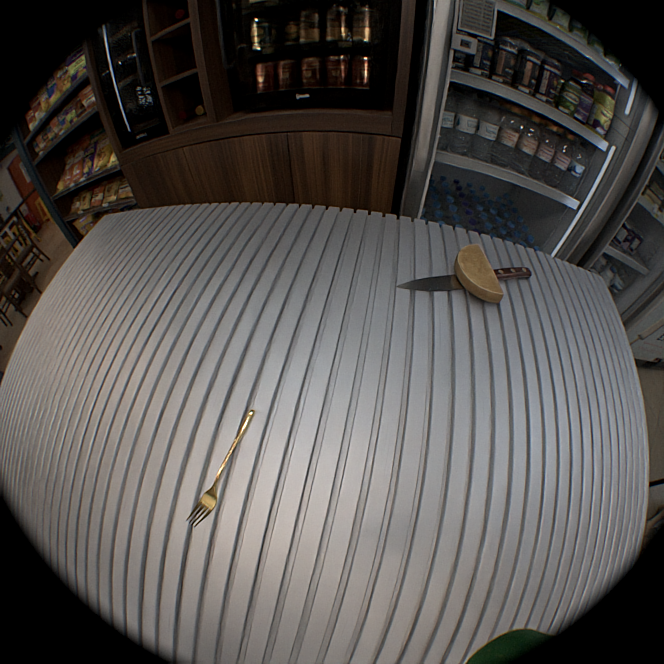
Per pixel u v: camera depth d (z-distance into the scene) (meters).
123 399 0.306
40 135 0.371
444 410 0.314
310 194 0.748
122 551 0.166
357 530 0.240
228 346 0.379
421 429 0.301
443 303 0.412
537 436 0.280
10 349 1.144
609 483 0.204
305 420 0.309
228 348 0.377
